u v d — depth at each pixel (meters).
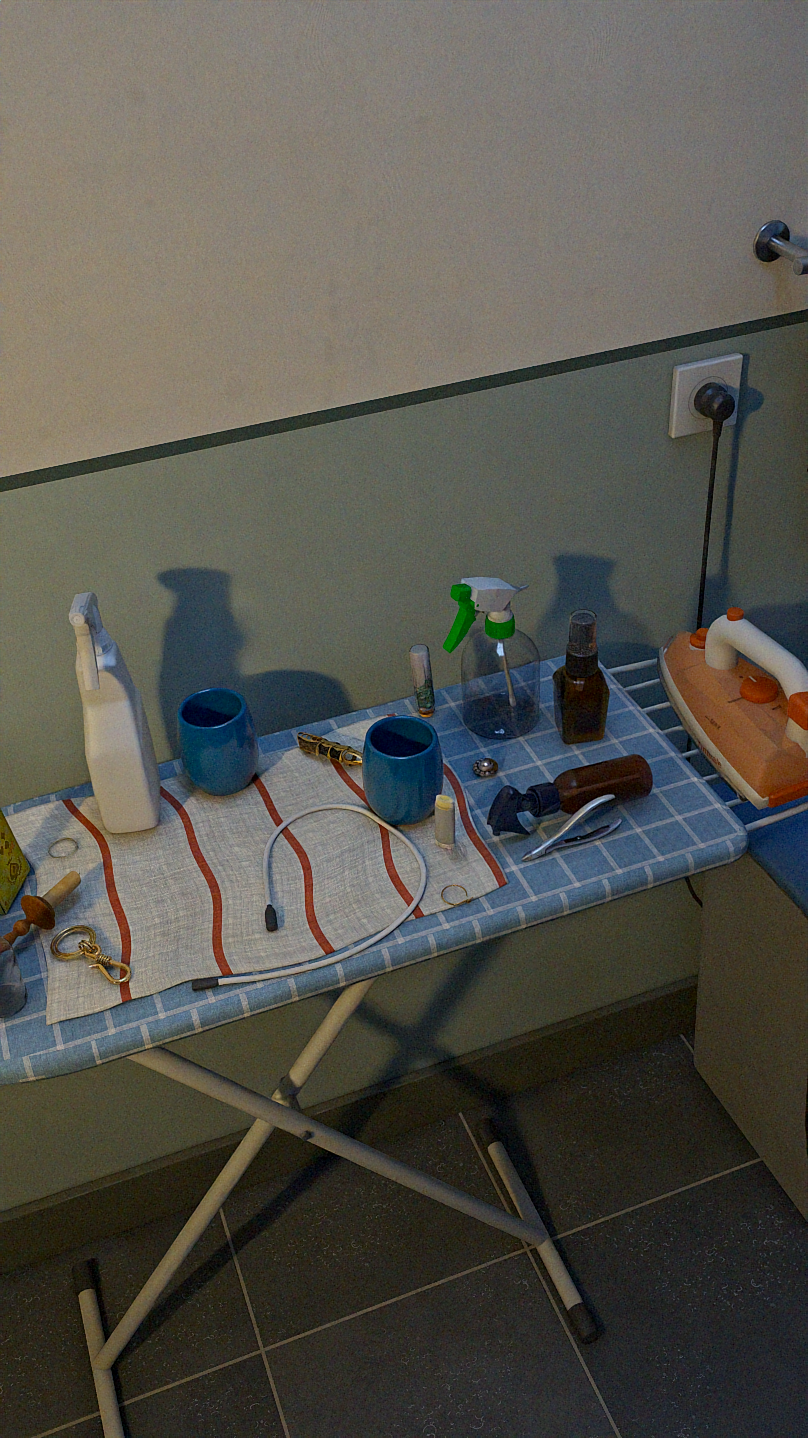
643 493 1.547
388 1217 1.965
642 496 1.549
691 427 1.502
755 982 1.837
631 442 1.500
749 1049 1.922
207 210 1.191
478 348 1.365
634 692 1.729
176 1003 1.171
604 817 1.331
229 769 1.353
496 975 1.965
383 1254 1.919
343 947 1.211
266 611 1.457
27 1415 1.765
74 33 1.075
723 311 1.443
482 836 1.319
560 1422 1.718
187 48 1.110
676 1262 1.883
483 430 1.423
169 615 1.417
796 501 1.638
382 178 1.230
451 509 1.466
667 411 1.493
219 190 1.185
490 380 1.391
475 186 1.266
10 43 1.063
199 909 1.260
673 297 1.411
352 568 1.465
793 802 1.773
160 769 1.433
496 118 1.235
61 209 1.148
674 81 1.276
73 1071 1.144
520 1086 2.119
